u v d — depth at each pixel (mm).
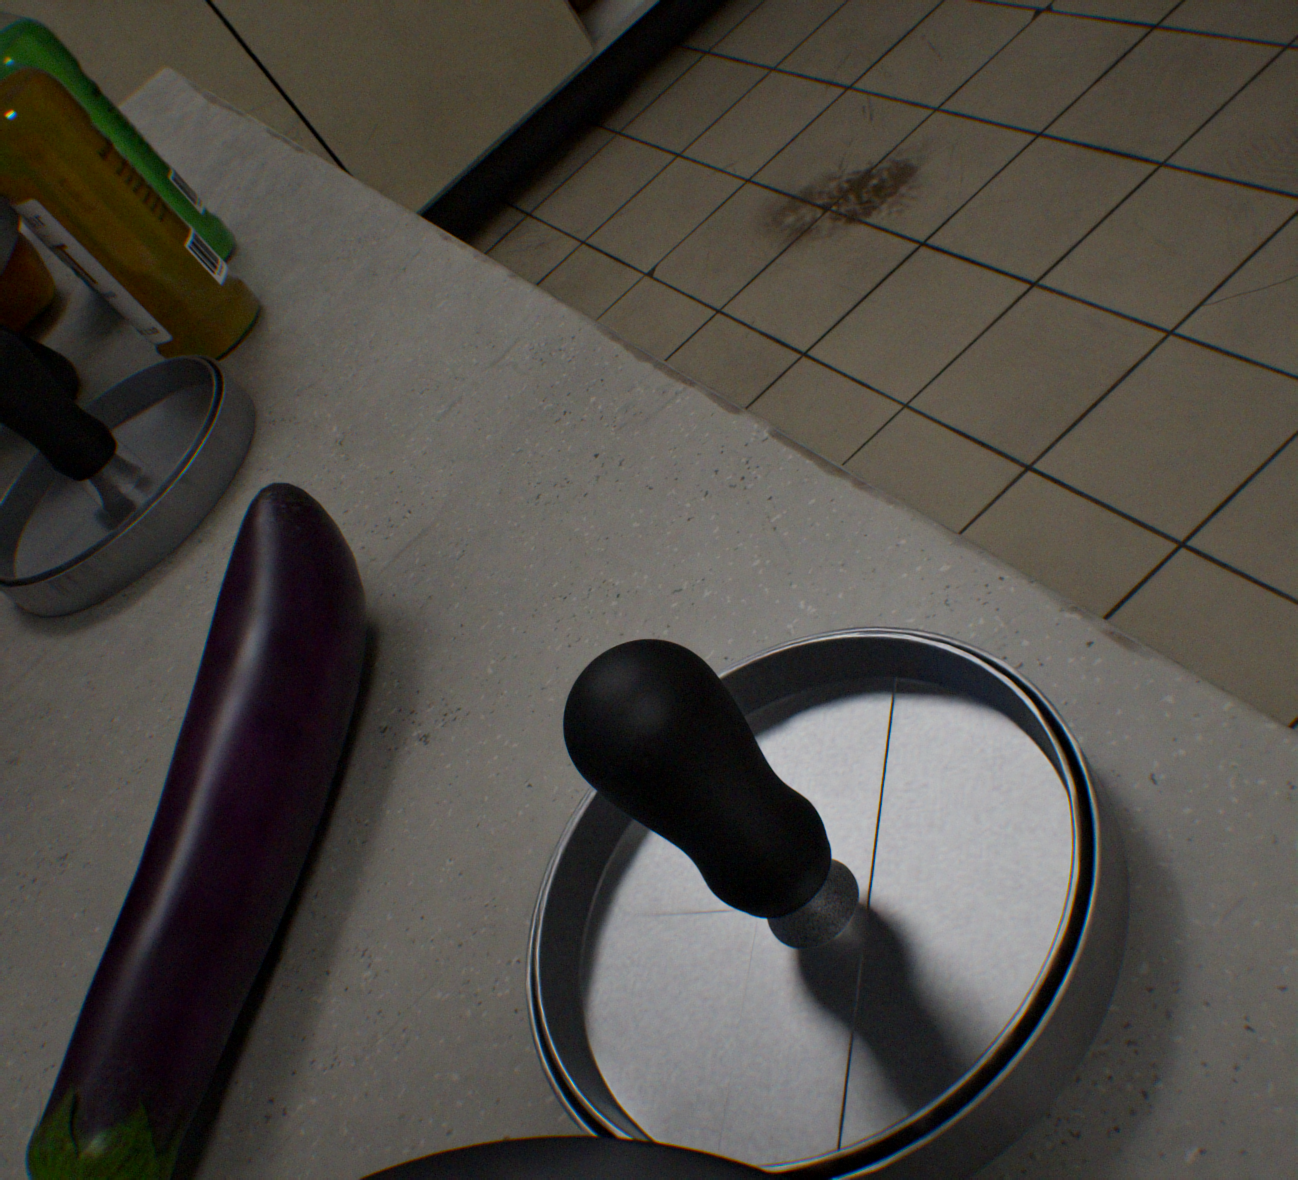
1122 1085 257
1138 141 1747
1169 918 272
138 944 355
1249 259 1531
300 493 444
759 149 2196
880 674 332
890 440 1641
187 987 351
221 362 652
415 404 539
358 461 534
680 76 2486
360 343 593
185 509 560
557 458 469
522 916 354
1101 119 1810
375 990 364
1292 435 1362
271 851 379
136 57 2105
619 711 248
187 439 602
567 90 2518
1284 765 279
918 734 318
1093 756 301
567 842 332
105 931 435
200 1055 348
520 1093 322
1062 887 278
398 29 2263
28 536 622
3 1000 440
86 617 566
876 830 307
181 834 375
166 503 554
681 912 320
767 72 2334
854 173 2020
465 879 372
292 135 2252
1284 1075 245
